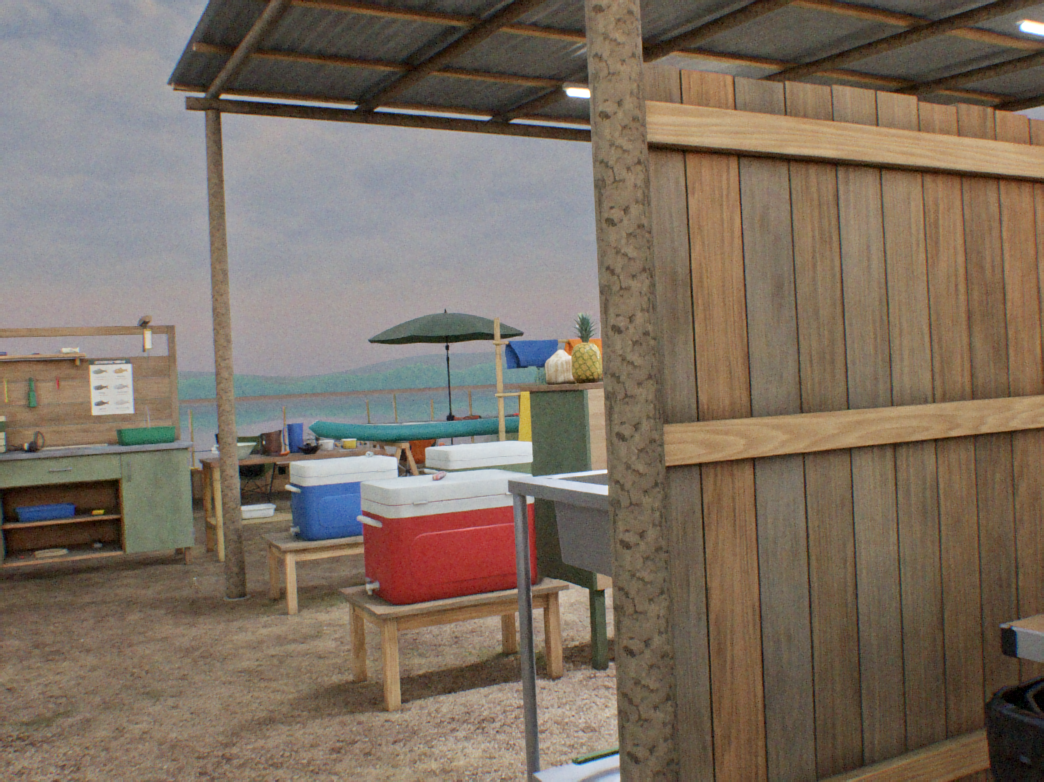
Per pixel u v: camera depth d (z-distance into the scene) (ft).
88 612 16.817
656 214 5.674
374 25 14.491
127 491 20.688
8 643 14.784
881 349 6.483
